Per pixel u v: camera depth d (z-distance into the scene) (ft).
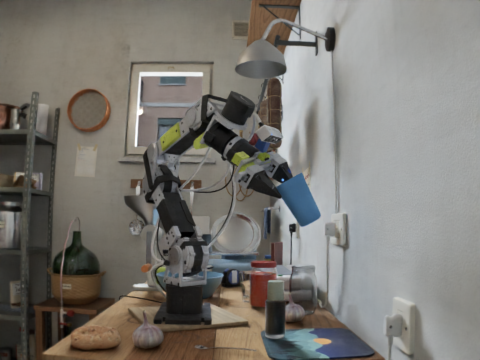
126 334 2.615
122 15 9.495
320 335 2.645
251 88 9.390
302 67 5.200
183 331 2.769
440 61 1.697
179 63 9.541
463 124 1.525
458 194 1.561
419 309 1.856
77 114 9.061
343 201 3.279
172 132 3.316
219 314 3.220
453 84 1.594
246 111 2.812
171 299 3.059
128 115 9.369
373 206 2.577
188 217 3.367
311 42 4.304
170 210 3.302
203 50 9.458
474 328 1.380
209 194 9.062
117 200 8.964
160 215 3.340
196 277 3.285
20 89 9.179
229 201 9.061
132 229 8.770
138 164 9.079
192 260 3.071
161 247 8.881
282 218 6.970
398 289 2.124
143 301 3.817
